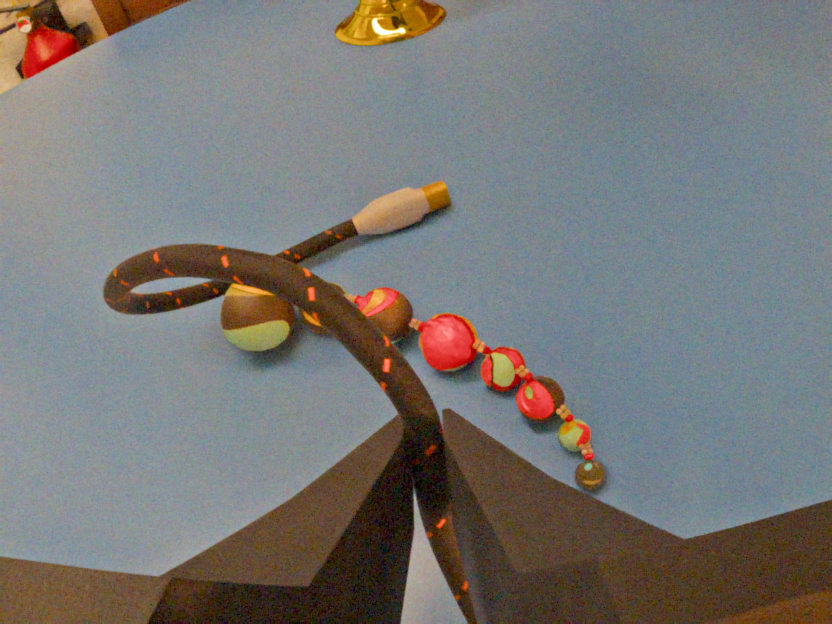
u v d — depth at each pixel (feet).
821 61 0.720
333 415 0.497
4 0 2.210
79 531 0.459
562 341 0.500
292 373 0.533
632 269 0.535
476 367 0.501
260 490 0.462
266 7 1.204
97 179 0.854
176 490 0.474
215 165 0.789
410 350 0.525
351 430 0.484
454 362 0.471
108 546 0.446
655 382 0.456
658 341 0.480
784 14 0.834
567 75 0.773
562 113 0.714
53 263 0.733
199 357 0.567
